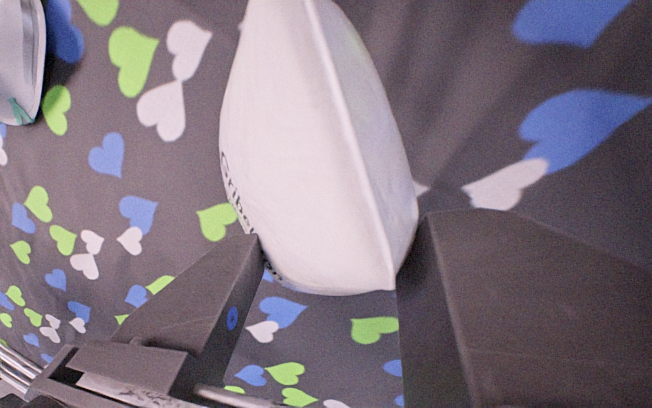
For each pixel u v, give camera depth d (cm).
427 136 12.0
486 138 11.4
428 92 11.3
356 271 5.4
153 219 19.5
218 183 16.4
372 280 5.1
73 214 21.9
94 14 13.9
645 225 11.2
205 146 15.5
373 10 10.6
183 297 7.3
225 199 16.8
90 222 21.7
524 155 11.3
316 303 18.5
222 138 7.2
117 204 19.9
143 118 15.9
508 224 5.1
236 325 7.8
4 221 25.4
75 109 17.0
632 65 9.2
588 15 9.0
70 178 20.1
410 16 10.4
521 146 11.2
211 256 8.4
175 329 6.4
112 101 16.0
